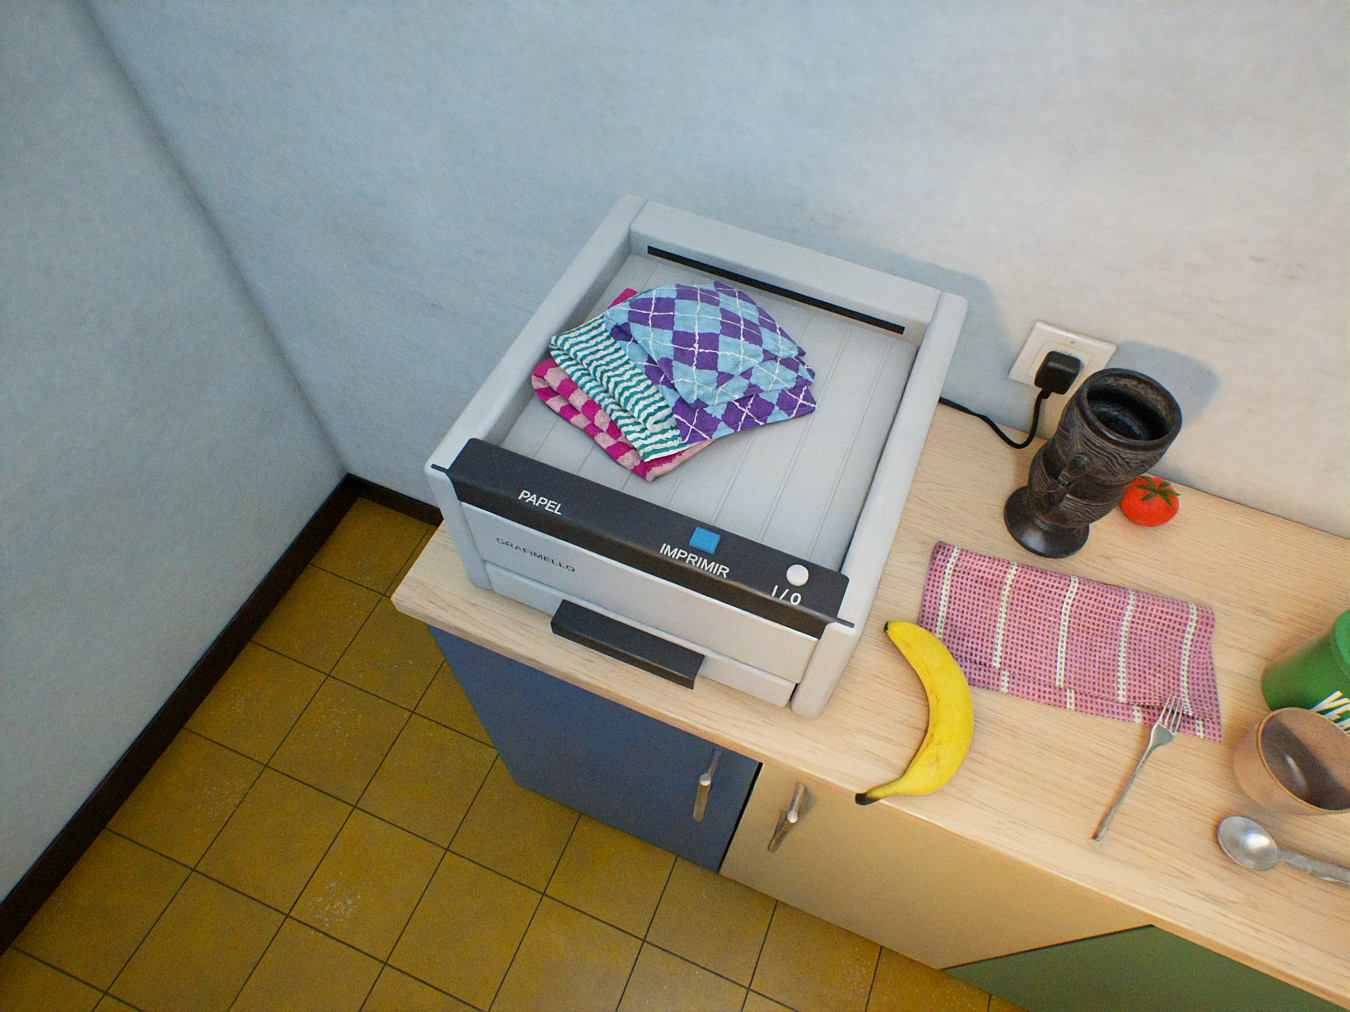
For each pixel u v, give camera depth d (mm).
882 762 763
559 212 991
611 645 736
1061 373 856
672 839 1363
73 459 1210
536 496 650
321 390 1595
